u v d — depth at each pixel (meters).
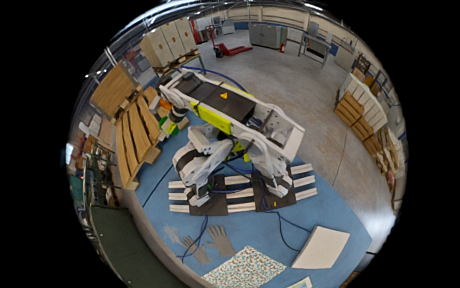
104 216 0.441
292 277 0.328
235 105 0.163
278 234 0.488
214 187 0.562
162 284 0.349
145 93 0.933
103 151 1.135
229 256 0.460
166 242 0.494
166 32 0.602
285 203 0.499
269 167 0.197
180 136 0.764
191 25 2.766
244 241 0.493
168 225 0.544
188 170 0.208
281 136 0.206
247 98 0.168
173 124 0.315
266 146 0.148
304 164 0.611
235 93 0.171
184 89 0.170
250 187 0.601
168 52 0.992
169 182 0.607
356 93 0.835
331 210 0.479
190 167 0.210
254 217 0.541
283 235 0.481
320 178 0.567
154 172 0.685
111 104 0.673
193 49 1.285
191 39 1.055
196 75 0.176
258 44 2.607
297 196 0.523
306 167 0.571
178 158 0.221
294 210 0.527
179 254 0.462
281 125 0.177
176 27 0.627
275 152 0.150
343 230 0.390
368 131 0.863
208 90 0.173
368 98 0.632
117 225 0.591
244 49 2.377
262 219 0.532
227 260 0.448
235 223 0.537
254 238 0.495
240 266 0.425
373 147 0.860
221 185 0.573
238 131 0.165
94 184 0.796
